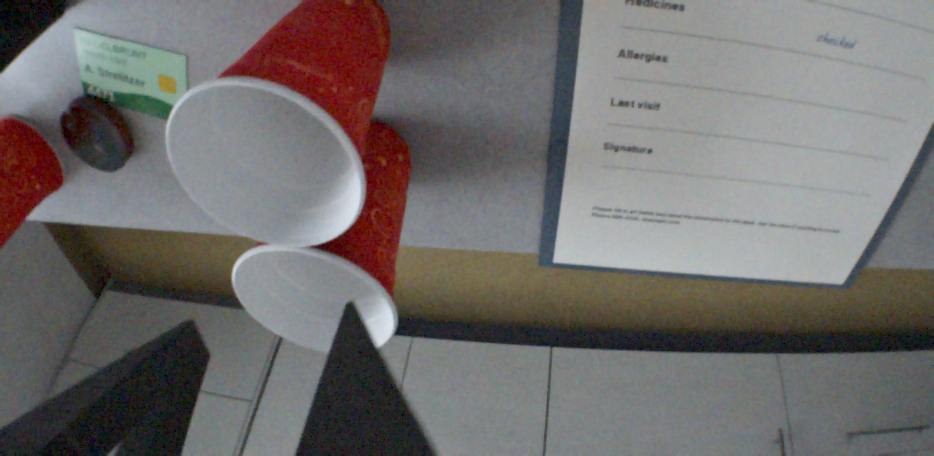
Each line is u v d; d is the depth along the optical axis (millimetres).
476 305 1680
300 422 1473
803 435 1327
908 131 265
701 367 1510
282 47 206
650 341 1653
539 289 1592
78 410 81
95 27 291
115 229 1678
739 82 267
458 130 319
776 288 1470
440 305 1702
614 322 1658
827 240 332
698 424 1393
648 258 365
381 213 277
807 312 1527
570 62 276
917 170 282
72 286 1706
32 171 352
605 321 1660
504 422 1449
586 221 349
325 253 235
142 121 341
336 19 232
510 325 1730
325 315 299
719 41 254
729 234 341
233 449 1425
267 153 251
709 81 270
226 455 1412
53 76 320
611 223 348
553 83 289
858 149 281
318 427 72
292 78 190
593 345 1660
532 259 1508
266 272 283
